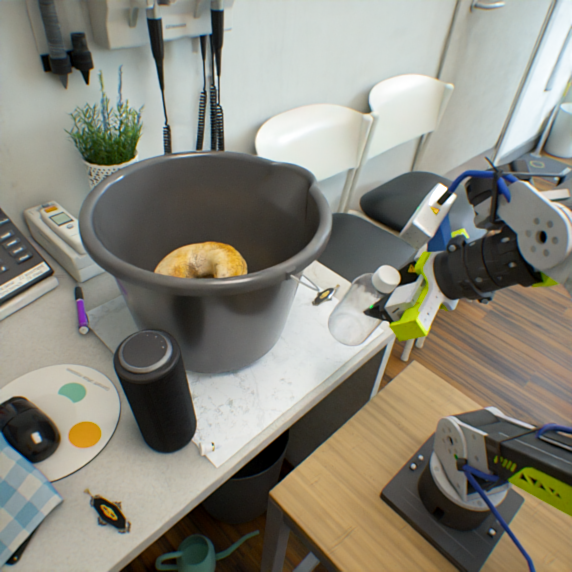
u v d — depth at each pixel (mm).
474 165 2651
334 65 1388
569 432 482
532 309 1989
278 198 783
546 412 1597
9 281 816
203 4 924
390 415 754
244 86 1189
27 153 899
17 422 617
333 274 946
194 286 532
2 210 853
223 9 913
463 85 2052
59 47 807
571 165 3077
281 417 690
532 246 407
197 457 636
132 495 593
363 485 664
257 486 1120
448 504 586
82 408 679
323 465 683
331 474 673
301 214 745
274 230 808
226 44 1088
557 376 1719
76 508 577
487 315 1945
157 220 796
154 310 612
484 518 594
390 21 1467
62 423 659
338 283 926
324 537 609
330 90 1433
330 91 1436
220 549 1218
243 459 644
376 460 694
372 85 1573
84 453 628
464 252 489
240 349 681
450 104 2058
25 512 560
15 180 909
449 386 804
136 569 1172
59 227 871
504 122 2642
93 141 900
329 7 1256
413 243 474
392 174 2001
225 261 704
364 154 1544
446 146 2254
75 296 840
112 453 633
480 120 2385
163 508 583
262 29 1139
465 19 1784
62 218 890
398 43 1555
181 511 587
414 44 1623
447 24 1706
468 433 543
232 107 1197
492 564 595
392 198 1668
